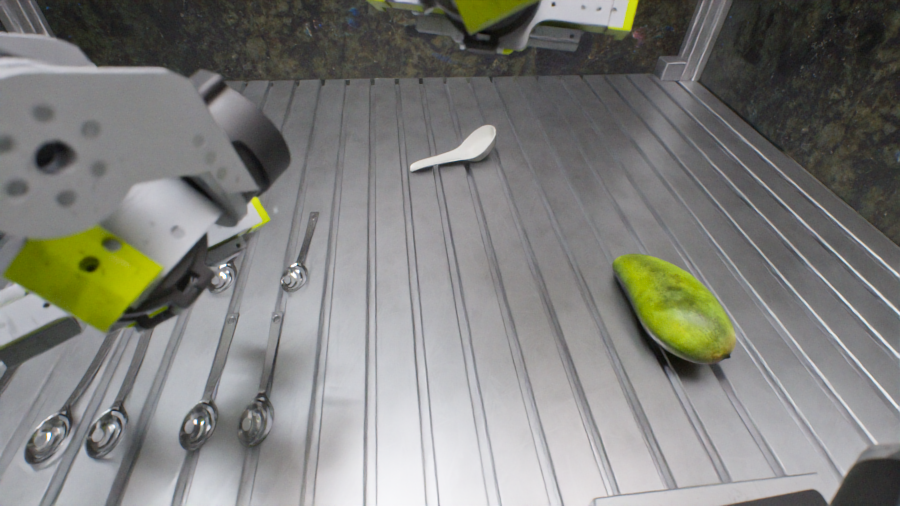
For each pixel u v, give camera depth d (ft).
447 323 1.502
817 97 2.167
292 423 1.243
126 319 0.803
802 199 2.068
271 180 0.817
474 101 2.756
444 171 2.139
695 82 2.963
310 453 1.225
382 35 2.681
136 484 1.121
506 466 1.179
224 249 1.060
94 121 0.504
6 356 0.874
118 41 2.545
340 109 2.545
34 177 0.470
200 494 1.109
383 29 2.658
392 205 1.942
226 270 1.618
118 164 0.542
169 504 1.092
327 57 2.731
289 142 2.278
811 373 1.441
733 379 1.386
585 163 2.228
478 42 0.945
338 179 2.132
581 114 2.595
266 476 1.143
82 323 1.472
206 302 1.533
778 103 2.384
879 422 1.303
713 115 2.671
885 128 1.880
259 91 2.670
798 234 1.890
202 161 0.647
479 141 2.247
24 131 0.450
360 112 2.528
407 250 1.751
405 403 1.295
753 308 1.593
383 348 1.425
